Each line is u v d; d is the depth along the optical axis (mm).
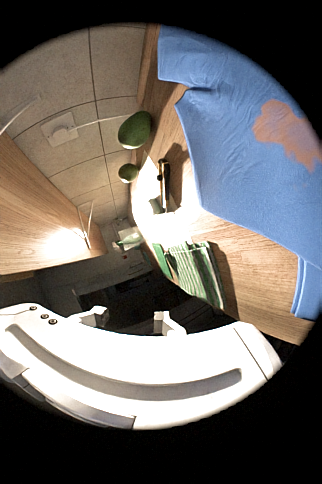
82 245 483
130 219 1064
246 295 103
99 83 104
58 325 54
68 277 1119
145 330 1395
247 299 99
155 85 98
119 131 183
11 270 99
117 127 250
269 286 63
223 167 95
